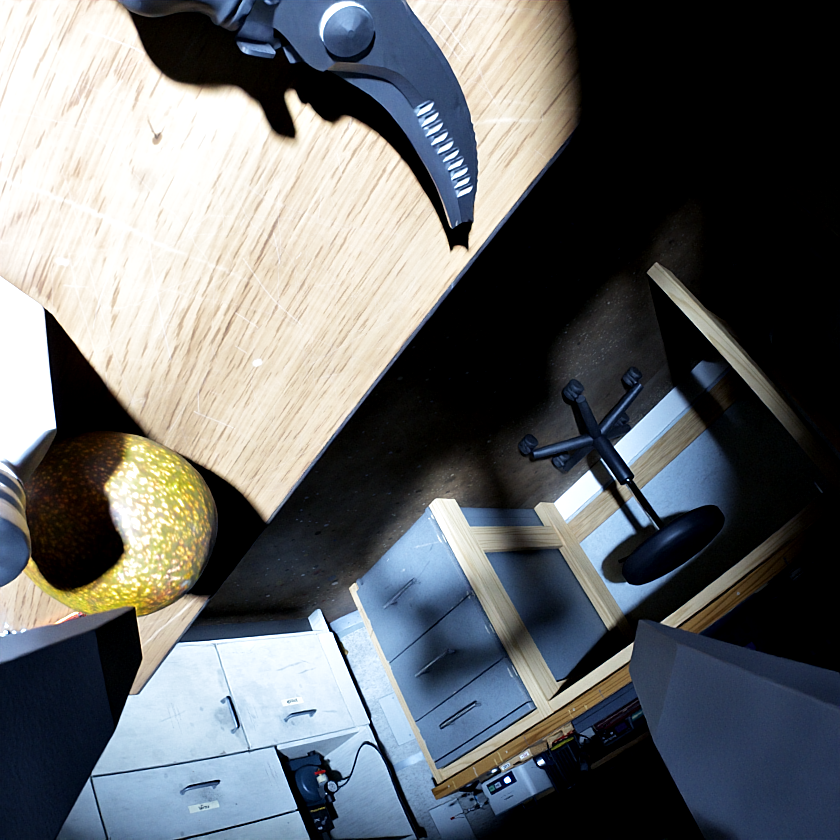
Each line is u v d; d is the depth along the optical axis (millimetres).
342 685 2181
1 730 64
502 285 1495
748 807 70
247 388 292
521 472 2251
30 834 67
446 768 1948
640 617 2271
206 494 261
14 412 168
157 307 239
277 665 2085
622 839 2137
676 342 2051
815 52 1325
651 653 98
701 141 1406
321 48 180
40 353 196
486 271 1438
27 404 176
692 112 1326
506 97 235
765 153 1532
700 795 80
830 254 1823
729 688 76
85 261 211
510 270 1468
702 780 80
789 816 63
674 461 2265
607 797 2234
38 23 150
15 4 143
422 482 2008
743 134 1445
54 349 231
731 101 1346
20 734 67
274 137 209
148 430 284
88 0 152
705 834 78
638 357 2014
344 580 2296
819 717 60
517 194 274
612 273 1637
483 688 1866
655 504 2295
